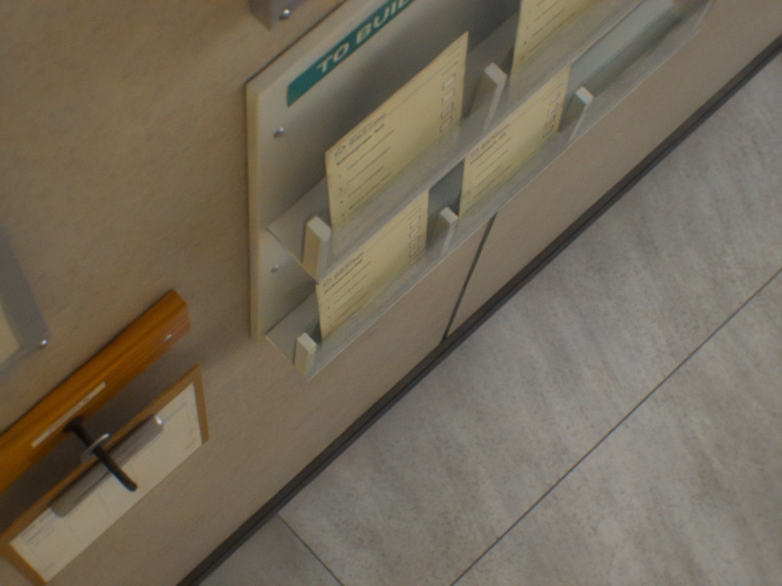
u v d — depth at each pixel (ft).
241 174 3.228
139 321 3.451
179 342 3.885
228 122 2.933
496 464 7.502
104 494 3.894
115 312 3.315
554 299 7.727
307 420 6.257
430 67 3.110
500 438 7.535
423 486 7.452
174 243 3.251
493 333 7.663
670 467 7.555
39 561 3.935
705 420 7.625
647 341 7.705
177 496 5.440
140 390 3.964
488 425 7.547
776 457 7.602
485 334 7.659
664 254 7.823
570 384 7.625
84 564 5.146
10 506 3.899
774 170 7.974
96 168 2.633
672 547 7.459
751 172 7.963
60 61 2.235
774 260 7.853
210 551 7.045
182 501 5.584
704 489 7.539
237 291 3.921
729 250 7.851
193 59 2.582
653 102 6.575
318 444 6.990
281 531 7.356
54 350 3.211
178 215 3.132
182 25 2.447
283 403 5.578
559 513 7.464
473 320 7.451
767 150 7.999
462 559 7.379
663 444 7.581
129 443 3.574
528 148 4.321
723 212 7.899
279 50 2.842
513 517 7.444
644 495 7.513
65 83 2.300
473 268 6.464
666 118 7.230
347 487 7.427
